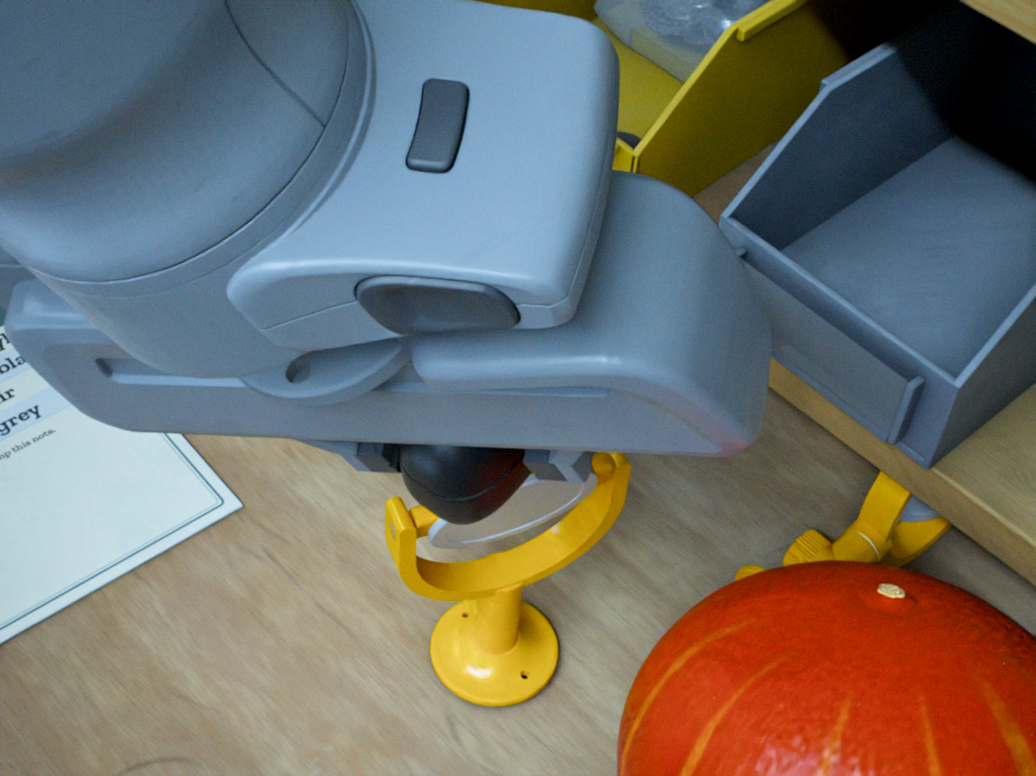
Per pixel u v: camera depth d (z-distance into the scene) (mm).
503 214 326
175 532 736
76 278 327
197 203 312
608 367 368
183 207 311
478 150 332
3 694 681
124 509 743
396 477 766
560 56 340
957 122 662
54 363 448
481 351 378
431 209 327
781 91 642
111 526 736
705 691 526
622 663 707
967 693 508
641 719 546
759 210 585
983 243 627
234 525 743
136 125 292
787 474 780
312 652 702
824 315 557
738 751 508
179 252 318
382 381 401
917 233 628
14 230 321
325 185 329
